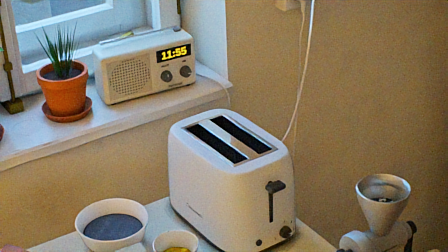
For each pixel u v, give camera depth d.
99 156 1.856
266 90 2.020
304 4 1.883
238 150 1.584
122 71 1.827
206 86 1.912
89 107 1.844
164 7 1.971
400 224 1.408
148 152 1.920
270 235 1.599
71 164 1.828
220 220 1.581
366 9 2.071
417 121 2.342
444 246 2.659
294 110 2.093
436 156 2.450
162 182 1.977
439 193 2.531
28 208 1.821
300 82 2.064
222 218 1.574
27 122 1.823
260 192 1.542
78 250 1.668
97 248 1.605
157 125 1.900
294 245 1.635
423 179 2.464
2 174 1.753
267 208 1.566
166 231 1.702
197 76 1.959
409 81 2.257
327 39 2.049
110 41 1.843
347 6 2.036
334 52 2.078
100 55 1.813
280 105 2.062
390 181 1.391
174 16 1.995
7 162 1.710
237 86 1.969
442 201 2.556
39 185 1.810
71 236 1.710
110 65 1.809
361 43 2.111
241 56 1.938
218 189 1.552
